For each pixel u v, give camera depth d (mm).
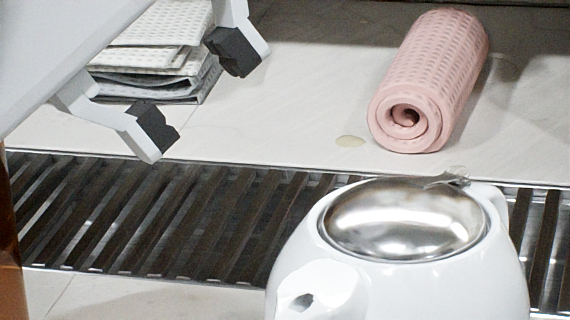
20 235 892
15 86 512
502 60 1004
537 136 897
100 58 949
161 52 951
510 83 969
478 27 968
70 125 945
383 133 886
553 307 816
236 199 845
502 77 979
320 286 551
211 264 876
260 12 1109
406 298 550
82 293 760
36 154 916
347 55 1026
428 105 867
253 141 911
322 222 585
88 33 520
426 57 904
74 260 792
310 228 583
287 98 966
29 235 819
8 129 514
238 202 848
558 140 891
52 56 516
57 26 515
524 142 891
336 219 578
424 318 549
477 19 975
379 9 1102
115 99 974
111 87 964
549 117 920
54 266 883
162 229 822
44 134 935
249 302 744
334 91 972
